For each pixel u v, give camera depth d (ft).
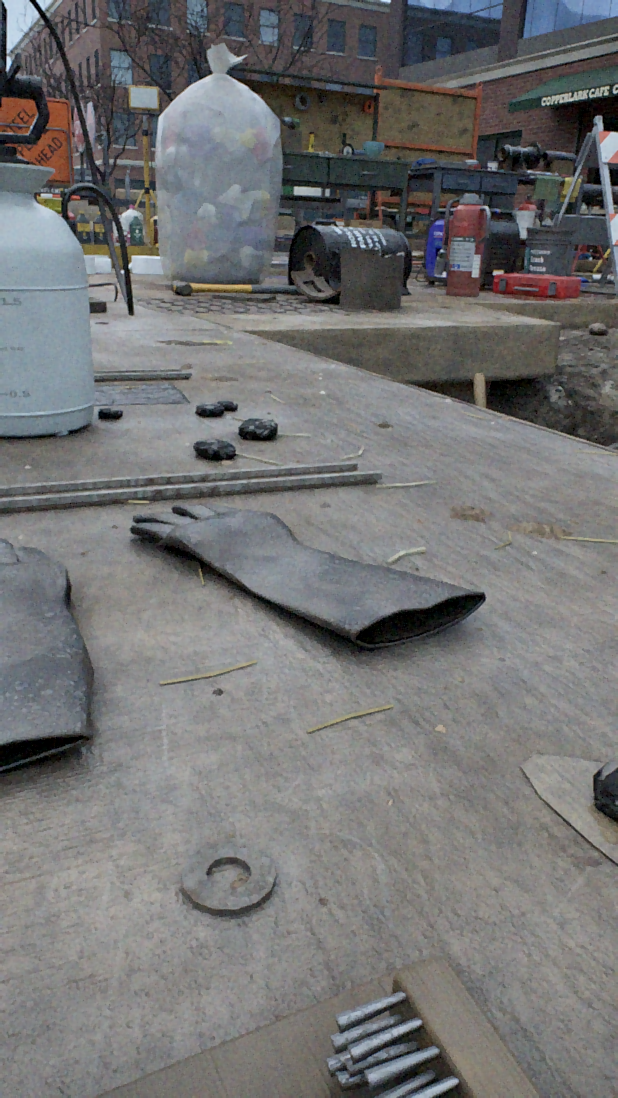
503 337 9.657
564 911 1.188
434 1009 0.779
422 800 1.410
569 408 10.572
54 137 26.277
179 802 1.381
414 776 1.472
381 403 4.759
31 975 1.053
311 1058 0.831
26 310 3.444
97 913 1.152
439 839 1.320
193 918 1.150
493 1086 0.711
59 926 1.128
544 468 3.522
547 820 1.373
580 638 2.013
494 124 52.737
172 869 1.236
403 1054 0.782
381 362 8.964
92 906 1.163
